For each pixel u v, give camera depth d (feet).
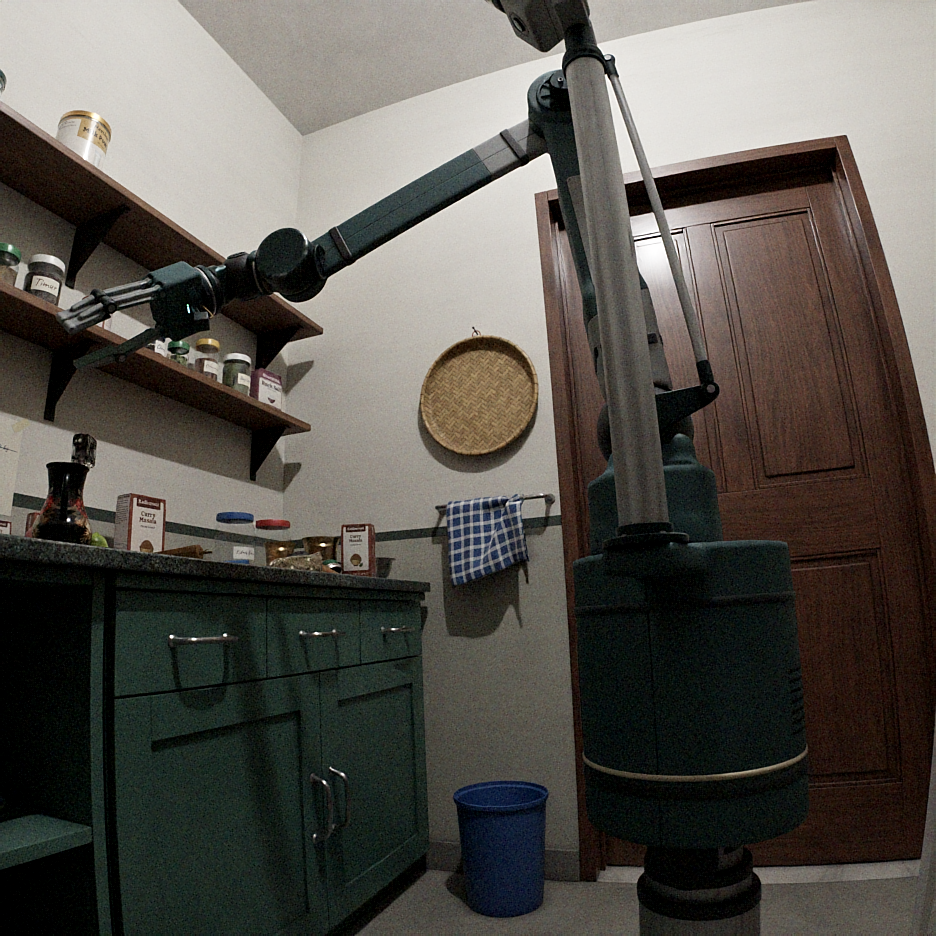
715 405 6.011
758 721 2.140
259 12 6.145
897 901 3.978
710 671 2.175
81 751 2.576
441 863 5.669
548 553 5.946
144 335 3.213
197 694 3.221
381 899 4.997
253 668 3.689
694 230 6.394
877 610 5.177
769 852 5.055
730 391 5.972
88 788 2.525
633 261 2.256
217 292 3.283
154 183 5.524
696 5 6.246
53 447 4.350
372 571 5.343
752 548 2.288
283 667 3.967
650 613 2.293
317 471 7.017
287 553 5.023
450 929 4.444
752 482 5.747
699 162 6.125
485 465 6.334
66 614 2.754
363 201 7.567
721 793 2.074
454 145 7.261
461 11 6.374
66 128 4.097
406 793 5.360
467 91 7.373
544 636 5.809
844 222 5.826
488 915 4.647
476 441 6.398
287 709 3.942
